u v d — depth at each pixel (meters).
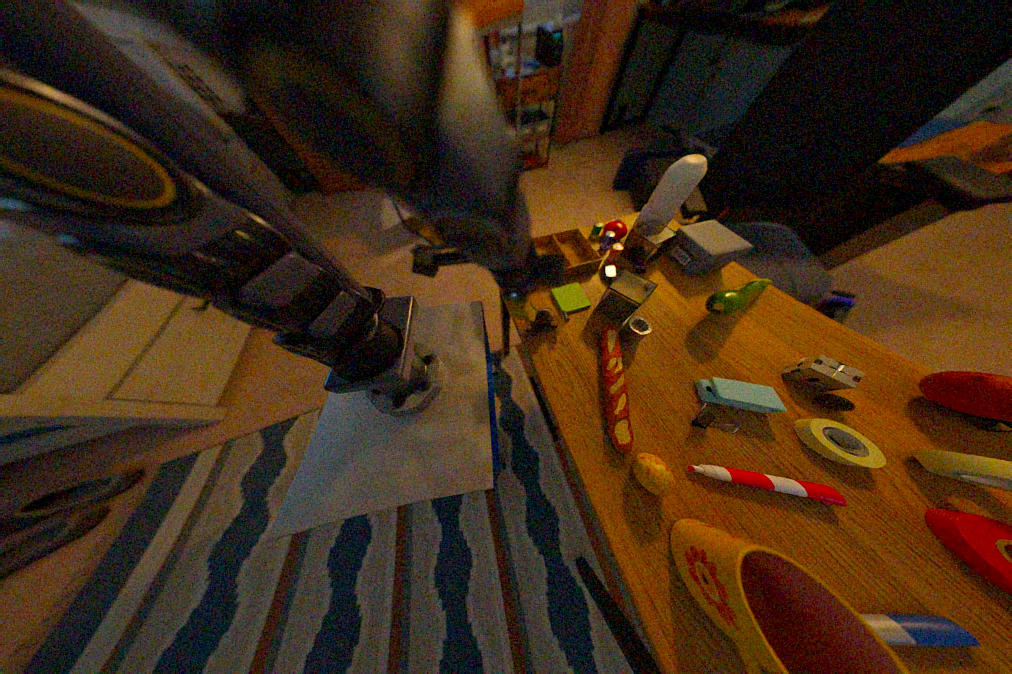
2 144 0.139
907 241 1.653
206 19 0.053
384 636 0.798
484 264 0.157
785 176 0.972
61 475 1.095
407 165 0.072
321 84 0.055
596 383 0.443
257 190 0.253
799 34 1.525
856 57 0.809
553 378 0.450
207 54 0.063
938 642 0.307
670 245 0.620
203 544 0.939
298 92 0.057
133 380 0.985
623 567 0.319
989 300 1.418
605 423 0.404
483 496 0.942
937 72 0.814
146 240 0.166
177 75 1.639
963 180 0.798
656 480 0.326
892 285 1.484
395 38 0.057
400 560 0.867
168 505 1.006
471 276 1.635
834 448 0.378
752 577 0.313
